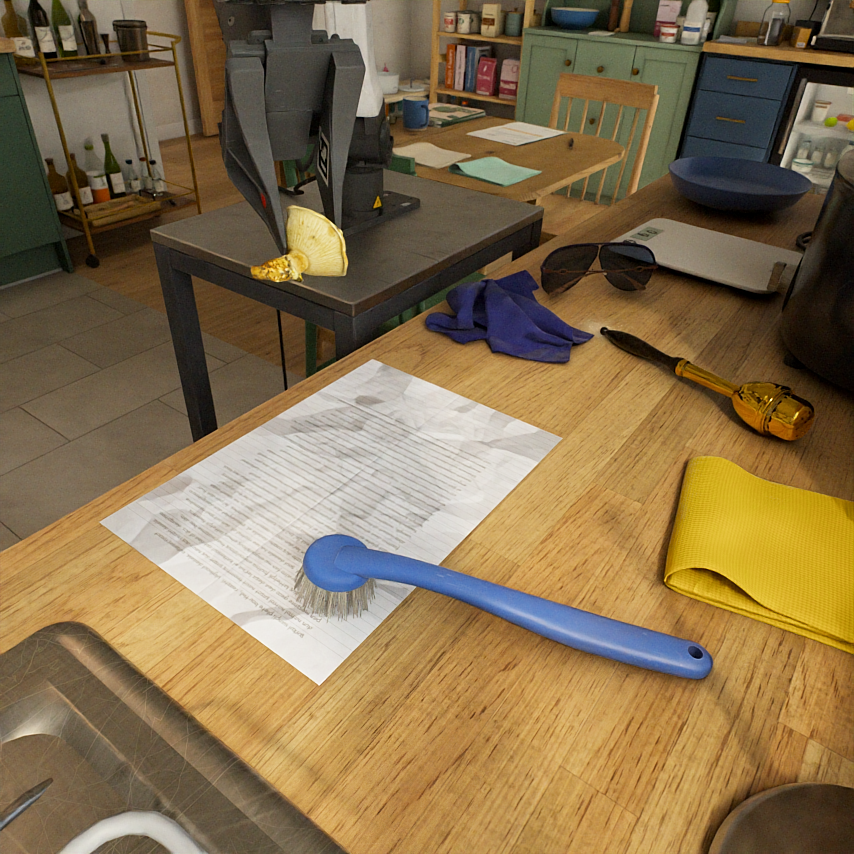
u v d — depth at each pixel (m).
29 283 2.906
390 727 0.356
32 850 0.306
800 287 0.671
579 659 0.395
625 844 0.314
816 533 0.479
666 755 0.349
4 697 0.360
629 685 0.382
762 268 0.858
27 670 0.373
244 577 0.436
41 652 0.383
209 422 1.061
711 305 0.804
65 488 1.851
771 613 0.421
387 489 0.511
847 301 0.604
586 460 0.550
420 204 1.013
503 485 0.520
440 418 0.590
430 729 0.356
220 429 0.566
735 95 3.350
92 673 0.373
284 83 0.436
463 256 0.879
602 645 0.383
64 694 0.362
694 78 3.474
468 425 0.583
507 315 0.686
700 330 0.749
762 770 0.345
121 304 2.775
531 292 0.770
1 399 2.187
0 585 0.423
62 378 2.302
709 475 0.515
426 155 1.945
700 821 0.323
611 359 0.688
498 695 0.374
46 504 1.797
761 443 0.578
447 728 0.357
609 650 0.383
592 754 0.348
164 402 2.208
